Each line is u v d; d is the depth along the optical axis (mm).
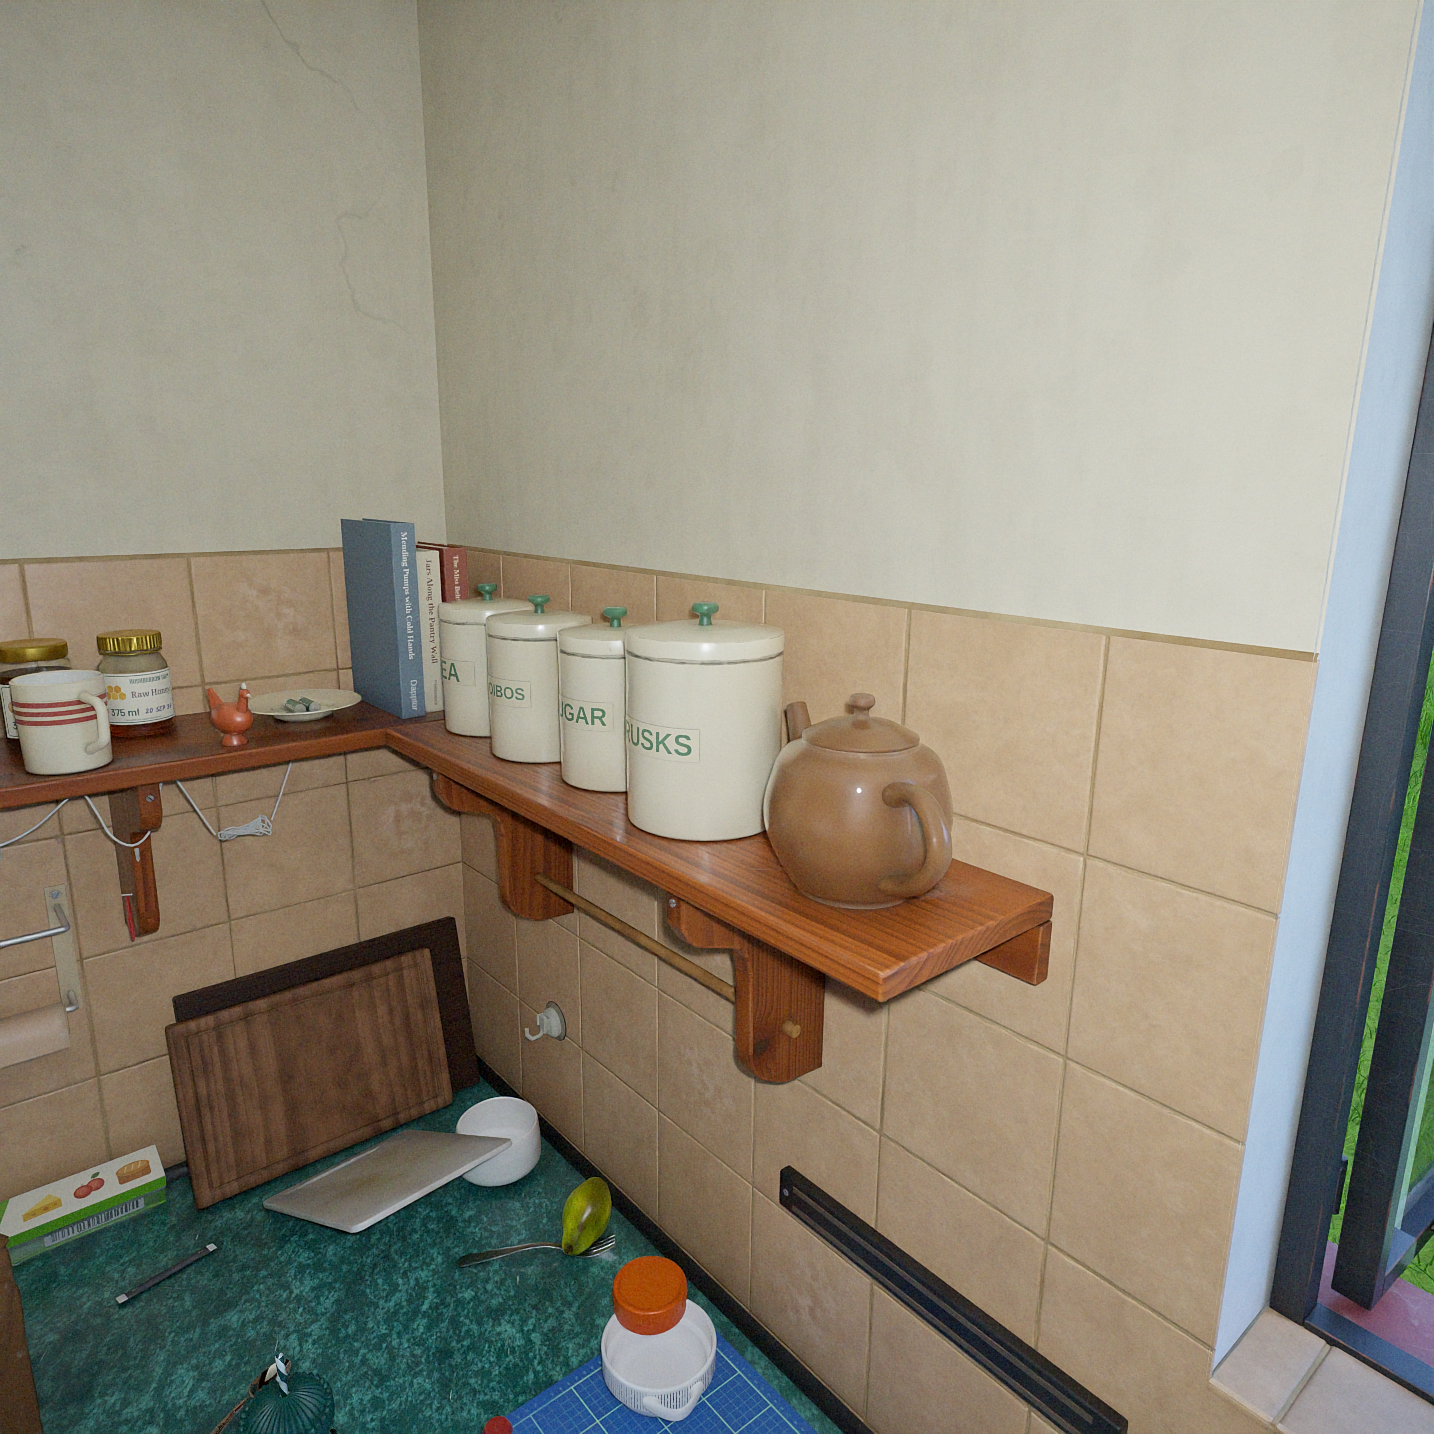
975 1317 852
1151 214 627
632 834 857
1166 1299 724
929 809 634
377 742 1205
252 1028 1348
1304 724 597
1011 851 771
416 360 1384
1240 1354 731
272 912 1393
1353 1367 722
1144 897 692
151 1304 1159
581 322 1118
